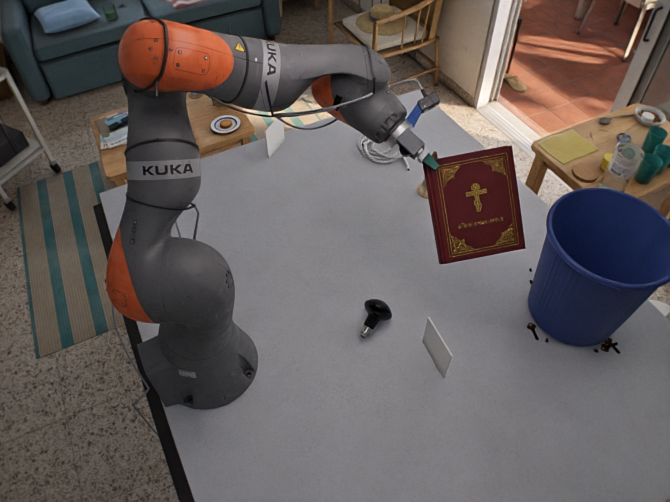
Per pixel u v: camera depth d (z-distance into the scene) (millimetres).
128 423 1974
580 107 3336
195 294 920
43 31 3261
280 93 942
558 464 1089
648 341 1284
